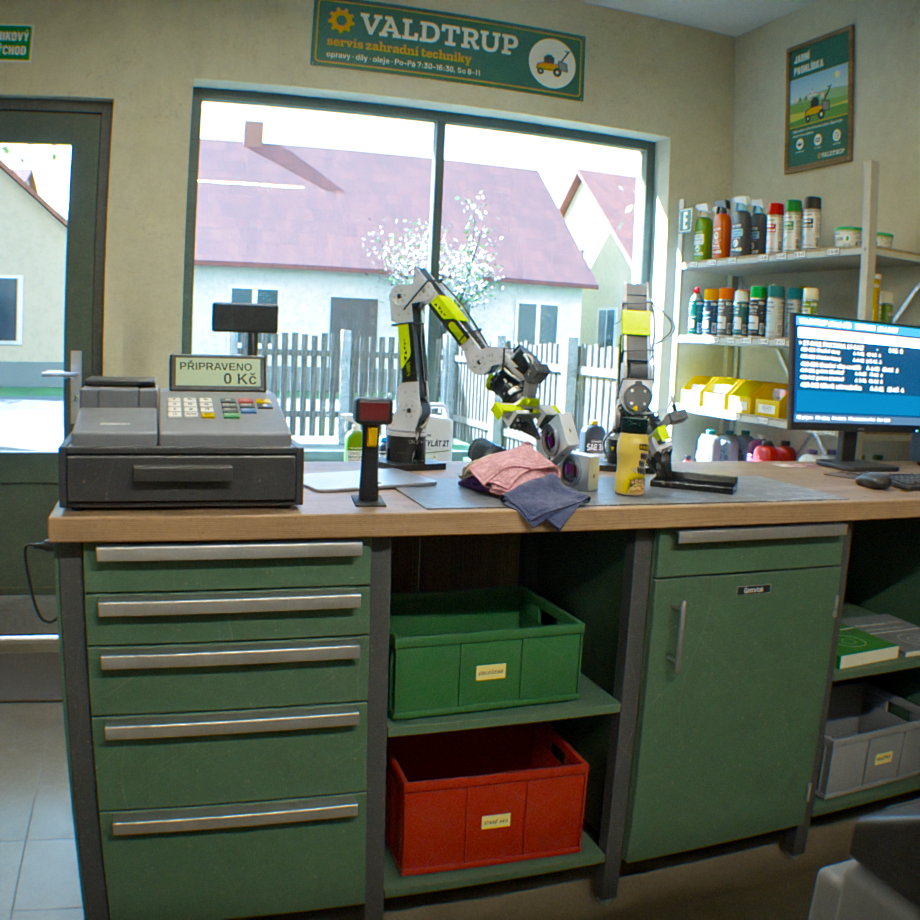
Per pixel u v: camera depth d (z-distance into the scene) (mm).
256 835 1592
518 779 1804
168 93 3234
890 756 2179
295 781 1603
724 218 3629
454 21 3549
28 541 3360
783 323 3491
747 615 1884
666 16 3816
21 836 2005
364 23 3432
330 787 1627
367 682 1623
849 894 337
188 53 3234
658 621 1809
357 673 1614
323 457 3767
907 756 2205
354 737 1629
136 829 1482
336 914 1836
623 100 3847
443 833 1778
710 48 3954
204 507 1522
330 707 1604
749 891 1957
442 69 3563
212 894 1579
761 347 3913
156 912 1548
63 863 1917
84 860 1511
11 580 3356
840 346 2471
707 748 1901
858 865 340
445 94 3587
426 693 1712
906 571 2475
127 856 1517
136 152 3229
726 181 4072
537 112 3726
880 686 2559
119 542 1445
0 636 3356
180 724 1486
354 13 3413
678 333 3976
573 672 1826
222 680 1534
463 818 1786
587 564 2079
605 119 3832
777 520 1834
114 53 3144
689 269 3880
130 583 1461
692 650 1848
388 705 1727
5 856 1909
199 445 1484
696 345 4133
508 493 1674
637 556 1796
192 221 3459
